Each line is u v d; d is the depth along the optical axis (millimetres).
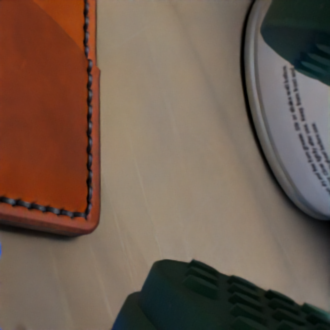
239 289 63
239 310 54
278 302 65
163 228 257
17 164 195
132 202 246
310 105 297
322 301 337
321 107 295
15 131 196
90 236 228
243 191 301
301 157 308
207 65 296
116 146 245
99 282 228
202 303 53
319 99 295
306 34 55
